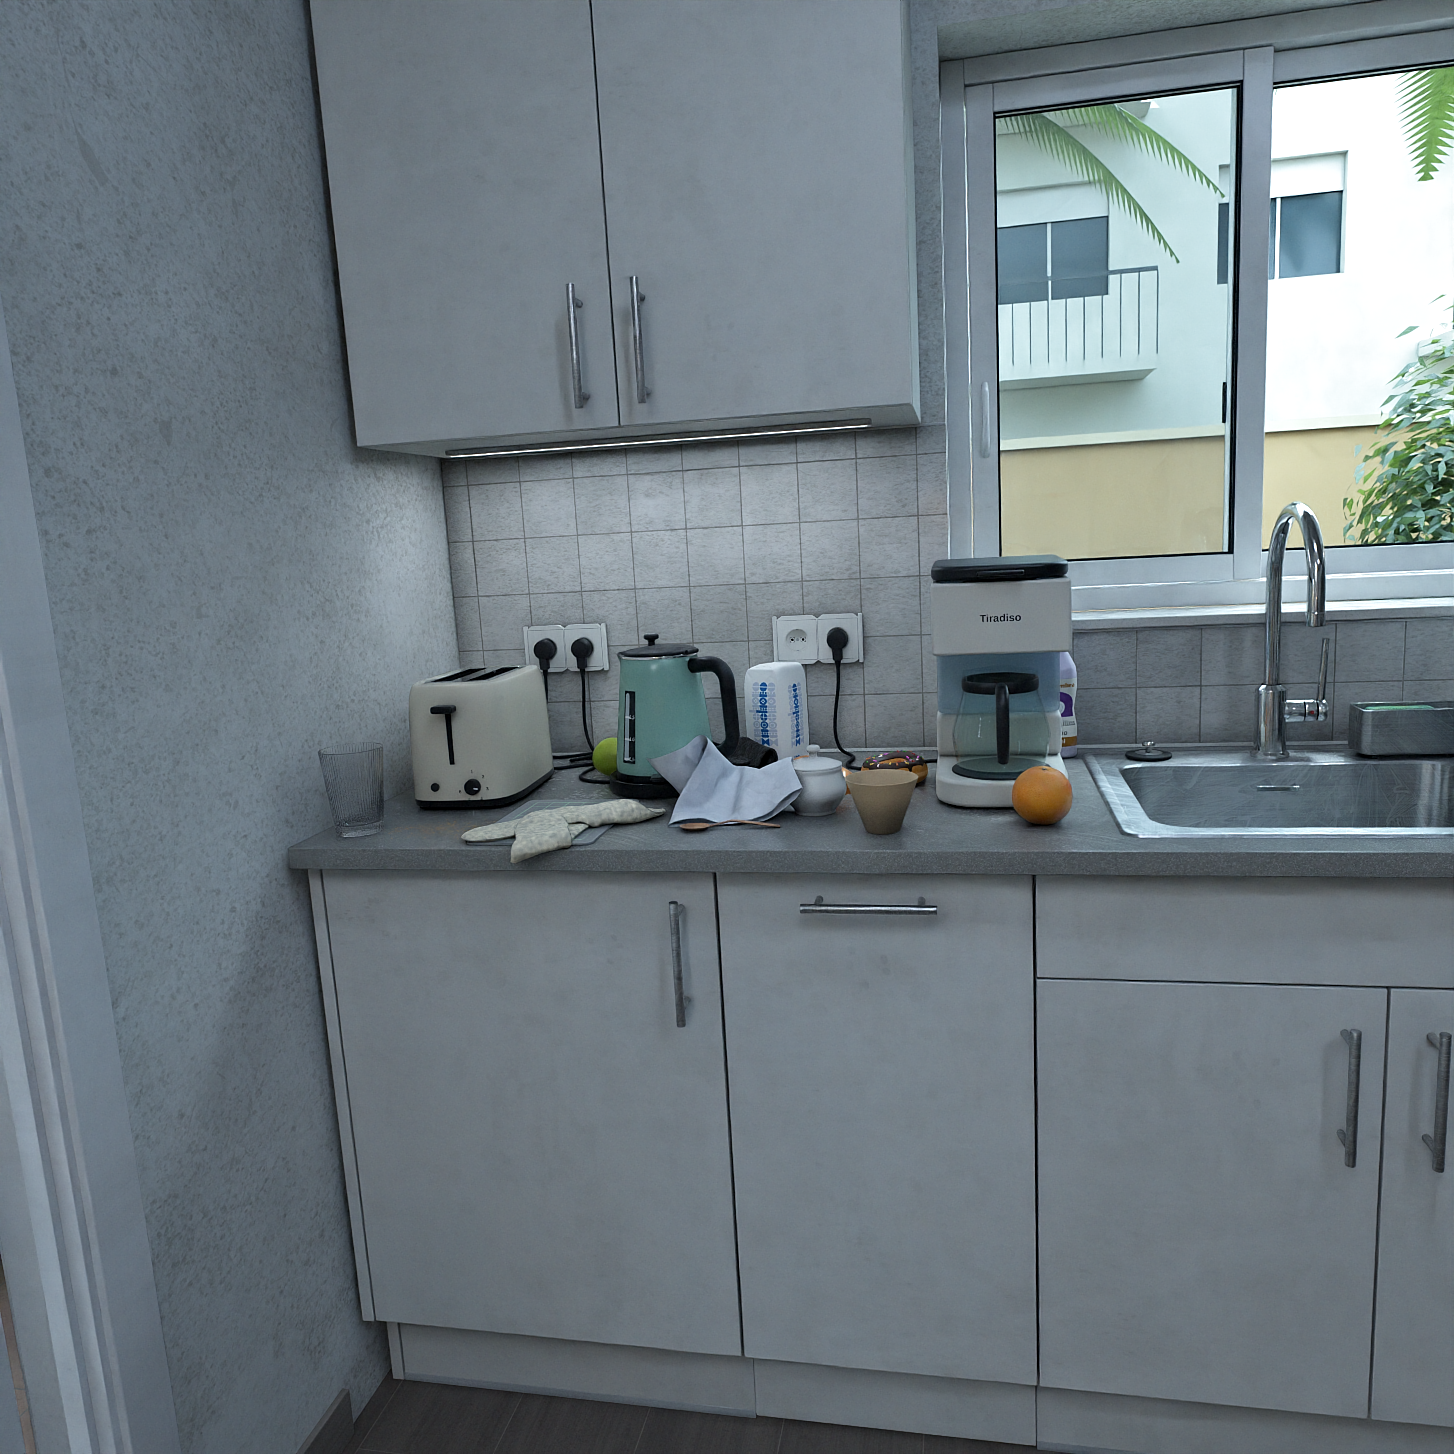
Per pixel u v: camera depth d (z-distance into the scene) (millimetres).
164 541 1332
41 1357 1225
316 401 1653
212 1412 1385
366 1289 1688
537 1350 1723
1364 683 1792
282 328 1573
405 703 1899
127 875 1262
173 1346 1320
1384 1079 1341
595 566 2014
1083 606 1998
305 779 1607
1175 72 1829
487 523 2041
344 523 1722
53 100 1180
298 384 1609
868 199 1511
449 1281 1655
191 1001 1362
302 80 1633
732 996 1484
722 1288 1565
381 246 1657
